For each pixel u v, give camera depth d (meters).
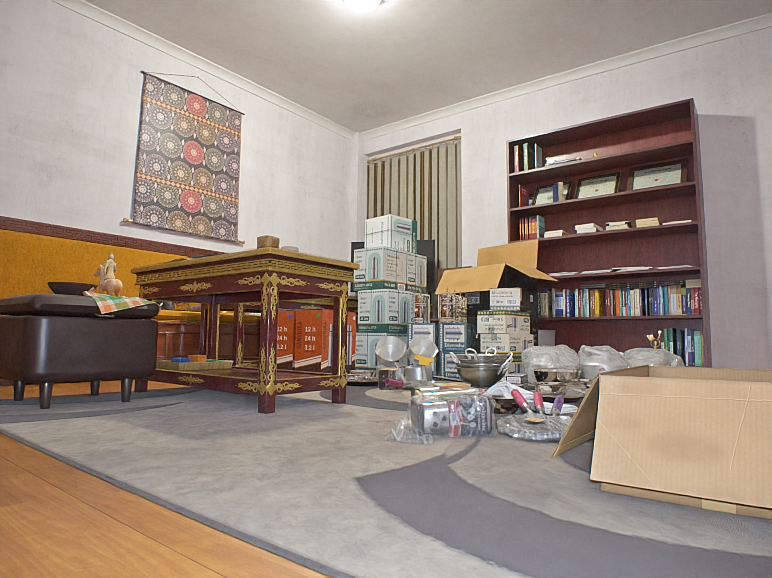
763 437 0.733
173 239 4.203
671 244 3.973
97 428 1.439
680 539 0.679
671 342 3.717
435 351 3.194
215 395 2.308
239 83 4.789
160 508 0.810
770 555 0.619
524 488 0.926
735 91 3.791
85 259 3.529
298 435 1.407
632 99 4.261
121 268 3.732
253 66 4.568
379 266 3.619
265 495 0.868
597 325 4.273
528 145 4.535
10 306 1.832
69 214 3.558
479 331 3.406
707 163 3.877
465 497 0.872
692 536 0.689
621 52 4.237
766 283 3.581
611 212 4.278
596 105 4.447
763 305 3.581
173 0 3.634
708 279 3.812
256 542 0.677
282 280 1.881
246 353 3.756
